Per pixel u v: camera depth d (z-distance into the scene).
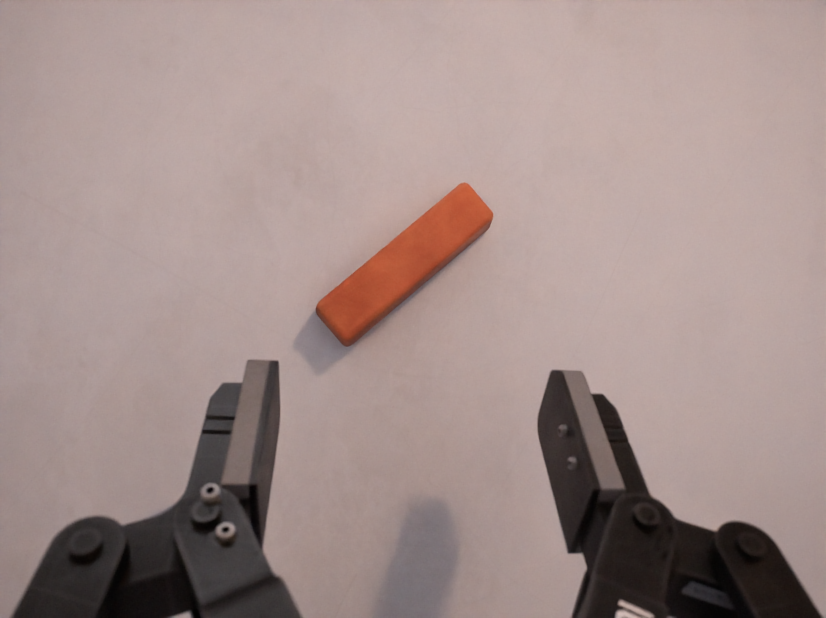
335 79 0.224
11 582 0.198
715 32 0.239
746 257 0.230
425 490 0.212
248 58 0.222
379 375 0.214
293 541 0.206
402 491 0.211
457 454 0.214
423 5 0.230
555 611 0.211
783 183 0.235
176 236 0.214
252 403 0.144
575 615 0.133
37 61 0.216
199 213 0.215
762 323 0.228
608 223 0.227
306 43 0.225
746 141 0.235
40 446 0.203
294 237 0.217
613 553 0.122
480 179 0.225
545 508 0.214
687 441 0.221
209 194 0.216
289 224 0.217
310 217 0.218
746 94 0.237
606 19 0.236
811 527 0.221
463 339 0.218
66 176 0.213
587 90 0.232
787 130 0.237
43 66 0.216
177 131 0.217
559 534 0.214
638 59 0.235
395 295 0.202
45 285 0.208
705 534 0.134
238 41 0.223
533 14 0.233
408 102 0.226
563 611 0.211
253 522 0.134
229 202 0.216
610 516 0.129
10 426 0.203
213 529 0.118
